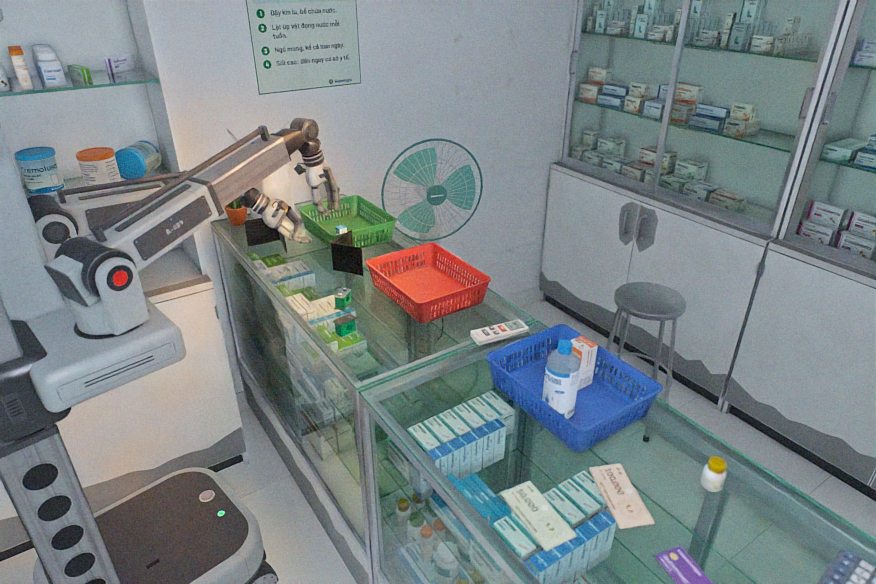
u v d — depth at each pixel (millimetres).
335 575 1991
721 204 2546
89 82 1675
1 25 1691
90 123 1908
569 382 1222
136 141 2003
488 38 2653
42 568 1717
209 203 1386
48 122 1845
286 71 2215
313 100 2321
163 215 1296
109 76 1759
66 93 1841
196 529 1835
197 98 2085
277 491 2303
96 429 1982
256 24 2092
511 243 3271
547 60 2892
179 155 1835
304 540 2110
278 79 2211
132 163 1884
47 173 1779
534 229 3329
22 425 1190
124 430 2040
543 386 1279
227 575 1729
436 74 2580
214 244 2332
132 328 1275
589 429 1143
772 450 2501
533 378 1406
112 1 1812
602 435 1208
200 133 2137
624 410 1191
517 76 2830
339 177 2519
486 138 2876
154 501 1929
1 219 1209
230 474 2378
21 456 1229
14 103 1779
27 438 1228
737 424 2640
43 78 1603
